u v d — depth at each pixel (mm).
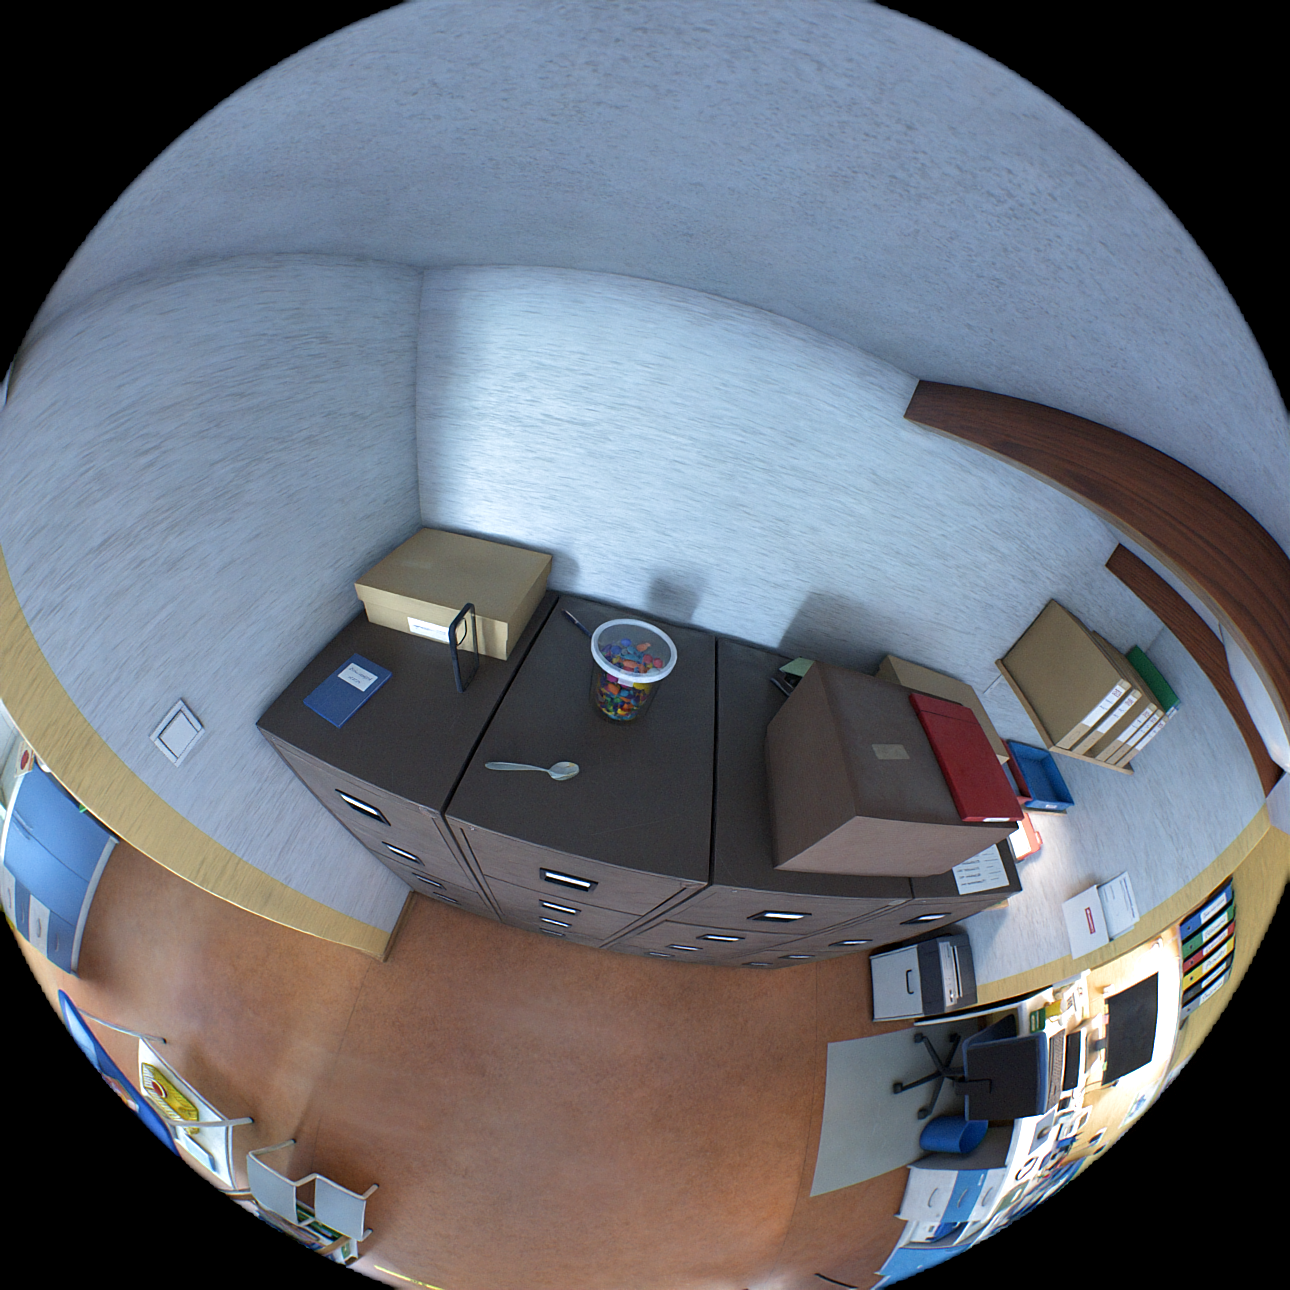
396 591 675
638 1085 937
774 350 571
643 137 107
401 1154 446
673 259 371
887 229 136
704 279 437
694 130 92
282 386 369
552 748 635
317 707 550
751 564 870
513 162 141
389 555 757
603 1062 996
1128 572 530
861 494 714
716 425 684
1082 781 901
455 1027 973
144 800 251
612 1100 872
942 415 469
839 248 197
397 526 822
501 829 510
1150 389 73
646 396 667
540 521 879
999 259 95
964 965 1010
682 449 727
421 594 686
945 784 458
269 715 512
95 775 164
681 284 503
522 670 749
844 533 778
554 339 610
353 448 587
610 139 111
